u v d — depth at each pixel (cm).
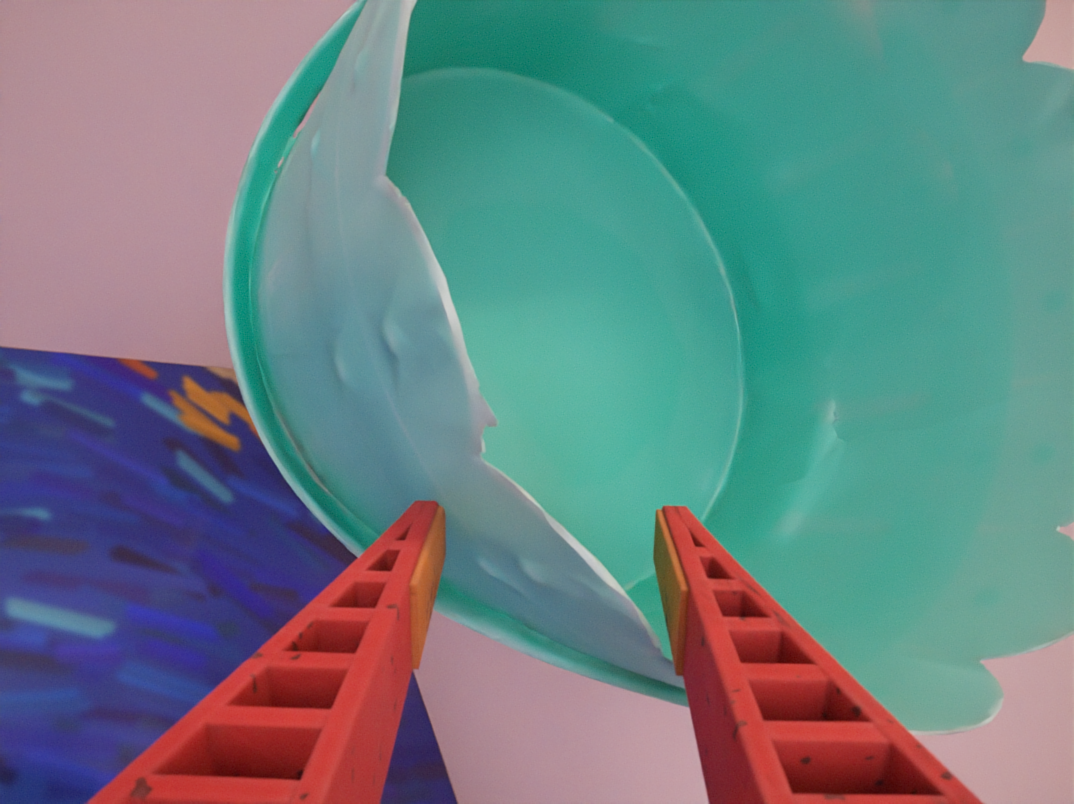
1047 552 19.1
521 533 12.8
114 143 37.7
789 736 8.4
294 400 19.3
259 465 49.9
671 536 13.5
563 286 27.2
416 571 12.1
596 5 25.1
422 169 25.5
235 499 47.6
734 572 12.1
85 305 44.5
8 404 42.9
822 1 23.7
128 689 38.2
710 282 30.5
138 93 36.3
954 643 18.2
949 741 27.9
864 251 26.7
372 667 9.5
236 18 35.2
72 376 46.1
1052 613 17.7
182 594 42.4
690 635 11.4
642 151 30.0
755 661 10.6
